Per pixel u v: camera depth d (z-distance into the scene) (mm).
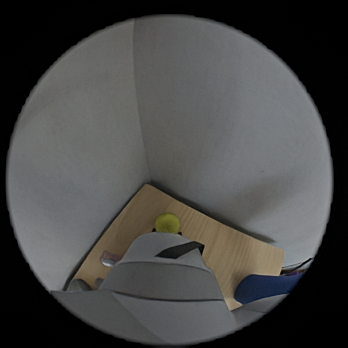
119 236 152
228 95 58
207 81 57
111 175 144
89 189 112
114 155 133
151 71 68
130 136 143
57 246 57
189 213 186
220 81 51
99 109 75
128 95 95
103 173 127
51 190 54
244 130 73
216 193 167
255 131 65
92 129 82
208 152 121
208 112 83
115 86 71
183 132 120
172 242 71
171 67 58
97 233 151
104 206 153
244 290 55
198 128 104
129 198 220
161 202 200
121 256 129
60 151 55
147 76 75
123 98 93
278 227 107
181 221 176
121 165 156
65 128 50
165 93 88
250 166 94
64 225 76
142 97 105
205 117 89
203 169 147
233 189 136
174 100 91
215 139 102
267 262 90
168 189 262
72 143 66
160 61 54
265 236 154
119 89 78
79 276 73
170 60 50
